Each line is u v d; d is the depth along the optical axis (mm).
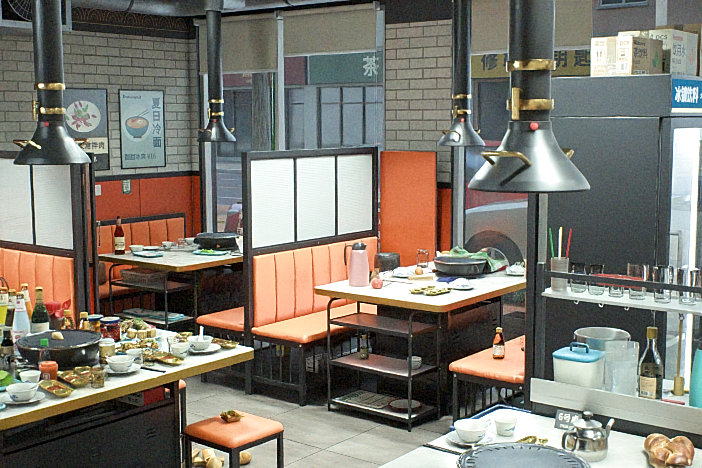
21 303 4064
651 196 4376
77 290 5999
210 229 8629
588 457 2814
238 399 6023
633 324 4489
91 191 6020
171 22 8288
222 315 6345
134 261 6853
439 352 5556
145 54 8092
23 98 7212
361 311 6456
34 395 3420
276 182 6199
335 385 6329
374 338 6836
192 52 8450
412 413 5498
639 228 4426
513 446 2651
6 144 7128
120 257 6997
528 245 4785
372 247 6977
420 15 6937
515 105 2332
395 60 7111
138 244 8040
